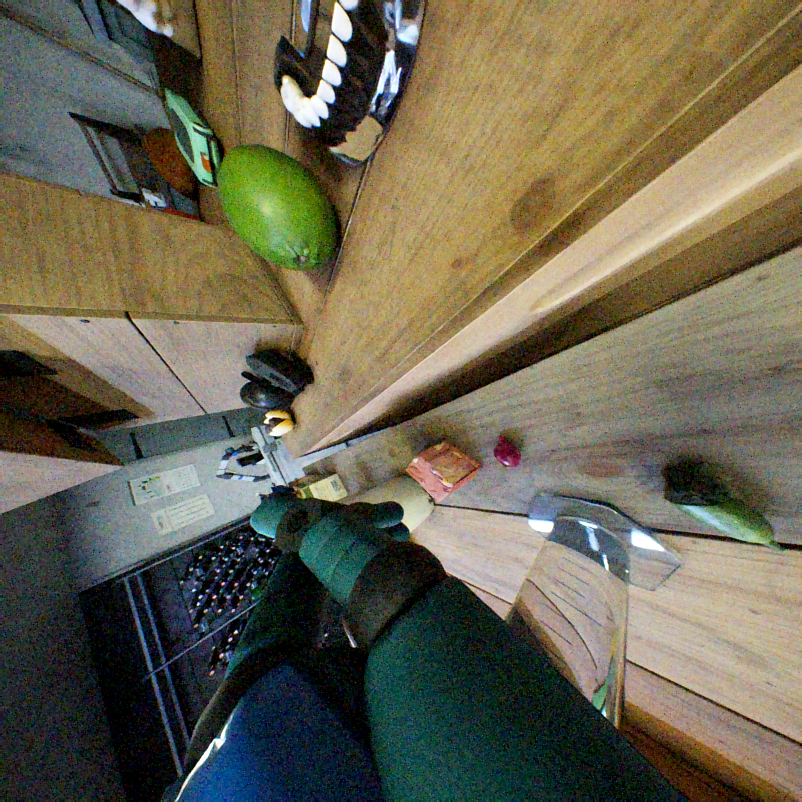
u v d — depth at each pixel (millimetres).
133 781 1416
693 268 191
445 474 187
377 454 360
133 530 1929
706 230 116
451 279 98
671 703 149
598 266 125
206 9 172
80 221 180
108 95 1074
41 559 1516
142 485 2089
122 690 1548
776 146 81
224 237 252
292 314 243
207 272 216
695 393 96
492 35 63
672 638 135
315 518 60
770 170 84
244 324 209
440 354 158
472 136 75
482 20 64
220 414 2714
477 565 260
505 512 203
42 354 163
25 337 147
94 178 1299
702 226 109
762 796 129
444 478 183
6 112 1023
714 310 86
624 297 201
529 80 61
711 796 140
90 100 1070
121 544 1860
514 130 67
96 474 275
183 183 376
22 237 154
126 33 754
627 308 266
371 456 381
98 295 159
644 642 148
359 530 54
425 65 78
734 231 136
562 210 65
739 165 87
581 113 57
